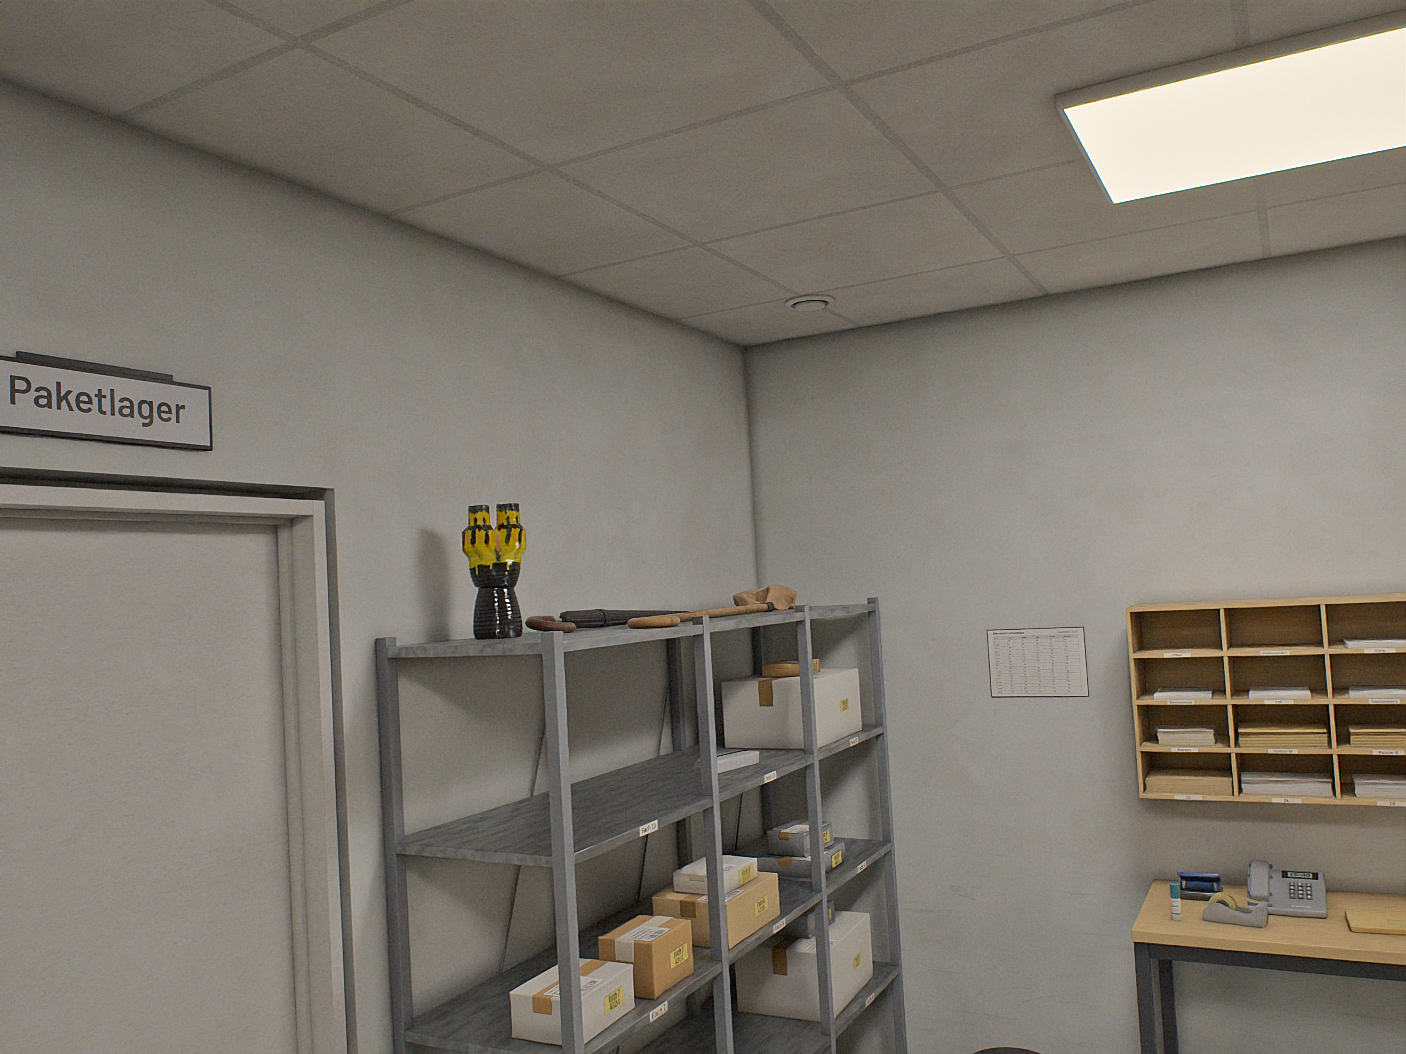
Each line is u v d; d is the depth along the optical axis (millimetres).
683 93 1889
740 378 3913
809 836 3077
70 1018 1756
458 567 2529
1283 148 2214
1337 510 3052
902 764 3639
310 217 2218
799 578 3833
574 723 2877
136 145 1883
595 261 2826
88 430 1755
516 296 2801
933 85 1911
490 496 2649
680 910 2663
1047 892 3404
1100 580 3353
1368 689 2890
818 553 3801
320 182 2188
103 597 1867
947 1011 3545
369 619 2275
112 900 1836
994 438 3520
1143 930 2799
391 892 2240
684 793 2607
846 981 3245
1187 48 1818
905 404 3665
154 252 1899
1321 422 3076
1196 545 3226
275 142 1986
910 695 3632
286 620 2179
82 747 1813
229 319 2027
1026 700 3451
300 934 2140
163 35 1591
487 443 2655
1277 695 2905
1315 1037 3042
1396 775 2876
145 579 1939
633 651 3155
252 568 2141
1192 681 3213
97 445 1781
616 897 2982
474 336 2643
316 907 2138
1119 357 3342
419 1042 2198
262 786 2121
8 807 1700
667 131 2044
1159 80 1888
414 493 2421
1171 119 2040
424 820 2368
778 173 2287
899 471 3669
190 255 1963
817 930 3058
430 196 2302
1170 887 2869
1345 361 3051
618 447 3170
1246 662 3146
